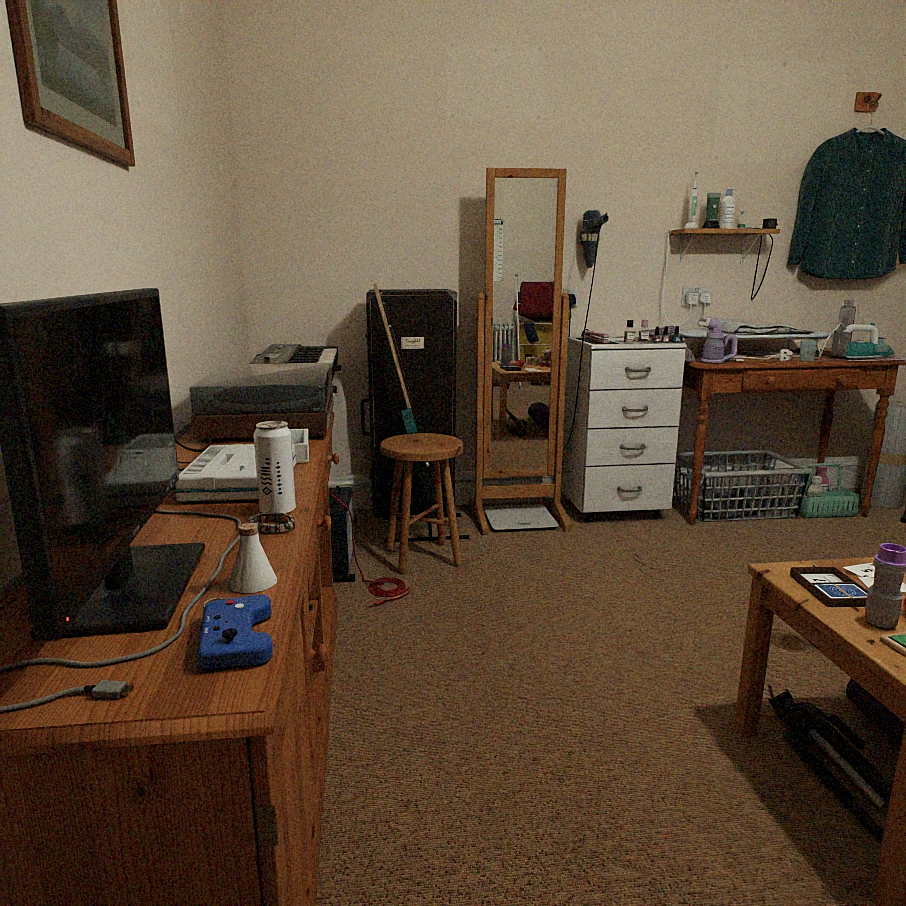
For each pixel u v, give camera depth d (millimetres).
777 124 3119
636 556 2782
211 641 783
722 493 3310
